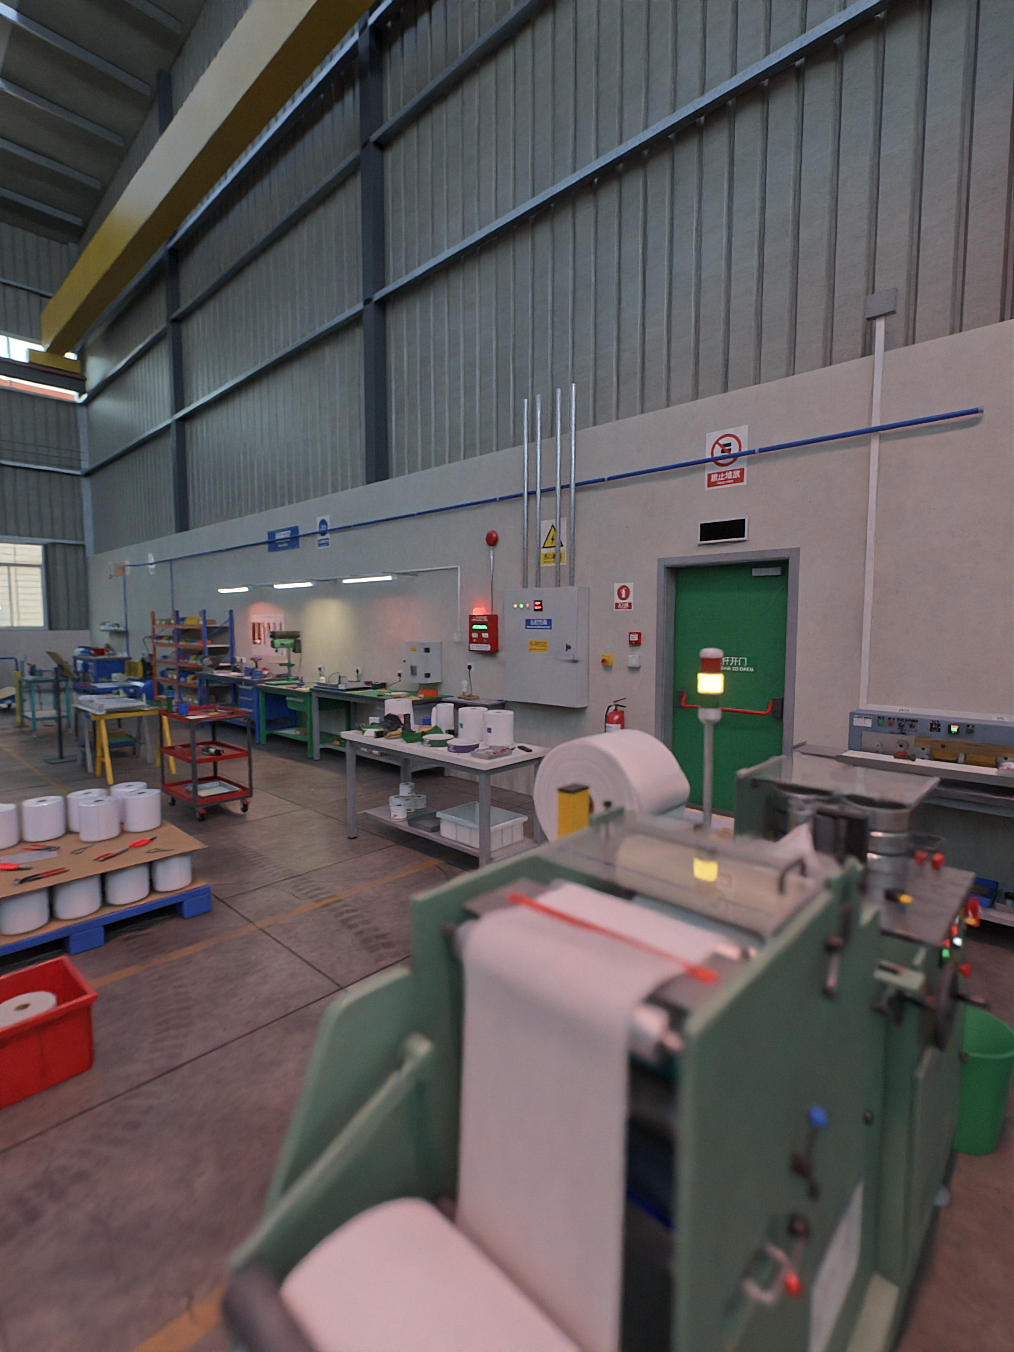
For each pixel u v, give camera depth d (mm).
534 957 914
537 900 1109
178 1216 1732
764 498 4285
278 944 3188
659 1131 938
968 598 3548
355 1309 752
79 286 12052
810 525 4095
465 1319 745
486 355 6206
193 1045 2430
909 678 3765
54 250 15022
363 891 3812
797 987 930
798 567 4152
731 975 875
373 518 7353
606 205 5188
